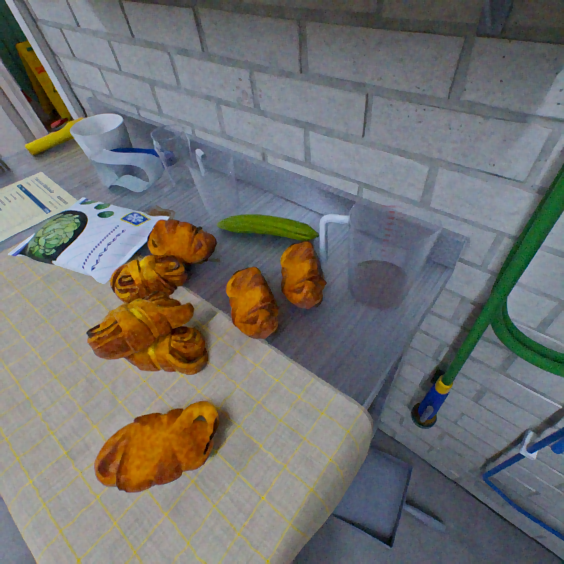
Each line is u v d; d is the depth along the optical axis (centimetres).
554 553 98.9
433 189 49.0
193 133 78.5
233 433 38.4
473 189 44.9
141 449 33.3
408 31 38.5
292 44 48.1
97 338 37.6
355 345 45.0
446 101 40.6
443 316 64.1
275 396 41.0
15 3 87.3
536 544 98.9
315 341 45.8
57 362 46.2
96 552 31.9
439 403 62.0
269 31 49.2
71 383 44.0
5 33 298.8
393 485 110.1
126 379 43.8
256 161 67.0
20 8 88.3
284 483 34.4
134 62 75.1
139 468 32.3
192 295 52.6
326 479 35.4
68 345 47.9
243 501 33.8
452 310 61.4
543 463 73.9
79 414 41.1
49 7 82.8
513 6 31.9
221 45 56.6
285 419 39.0
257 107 60.7
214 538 32.0
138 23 66.0
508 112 37.5
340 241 58.6
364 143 51.5
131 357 42.2
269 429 38.4
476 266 52.7
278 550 31.5
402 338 45.2
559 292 46.5
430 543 100.2
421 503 106.7
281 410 39.8
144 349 41.6
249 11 49.7
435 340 70.4
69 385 43.8
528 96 35.2
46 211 70.6
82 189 75.8
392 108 45.0
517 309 52.4
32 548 33.1
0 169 84.3
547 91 34.0
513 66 34.4
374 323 47.1
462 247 49.0
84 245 56.5
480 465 91.3
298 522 33.0
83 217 61.3
